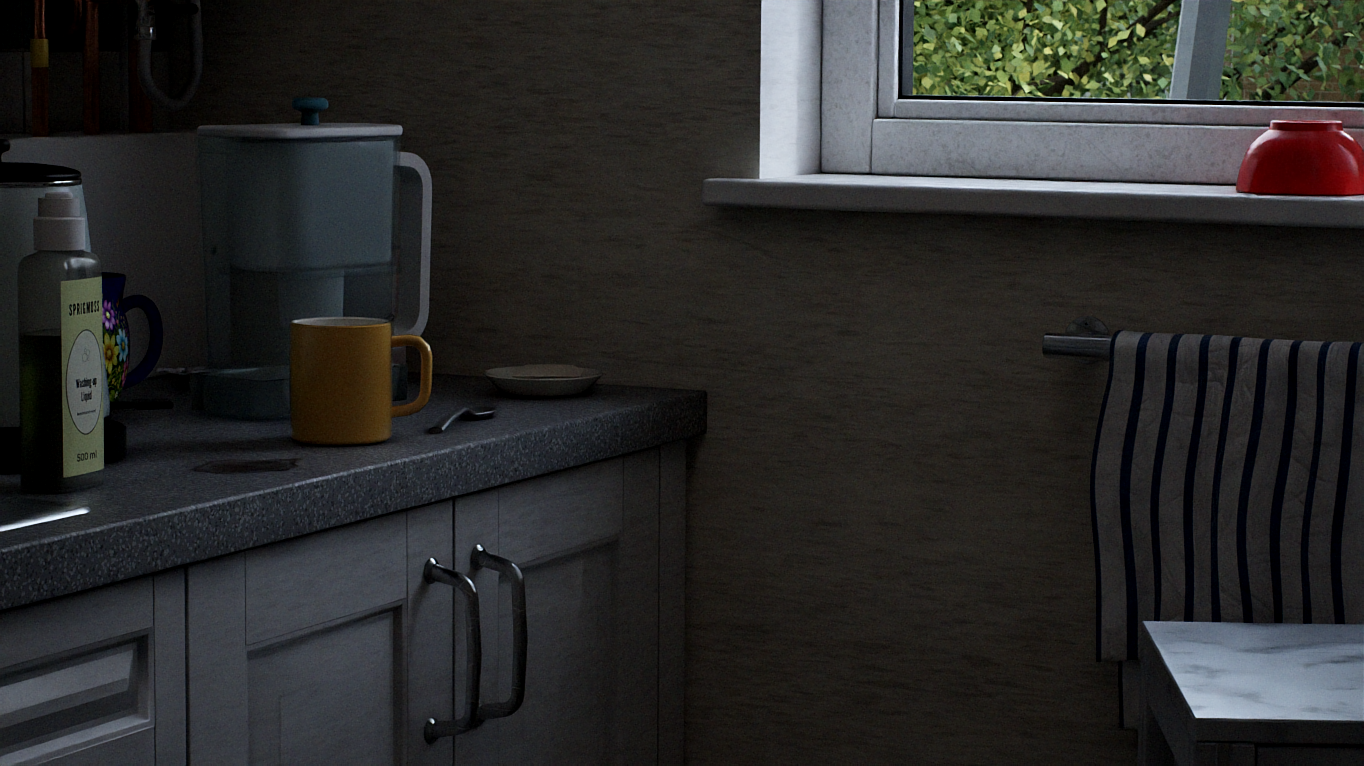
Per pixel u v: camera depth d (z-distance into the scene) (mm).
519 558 2626
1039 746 2790
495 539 2587
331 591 2368
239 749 2269
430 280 3021
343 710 2394
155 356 2690
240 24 3089
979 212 2731
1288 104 2792
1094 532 2656
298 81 3066
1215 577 2610
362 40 3029
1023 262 2754
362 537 2403
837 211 2827
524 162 2964
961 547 2805
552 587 2690
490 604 2586
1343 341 2636
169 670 2186
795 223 2847
